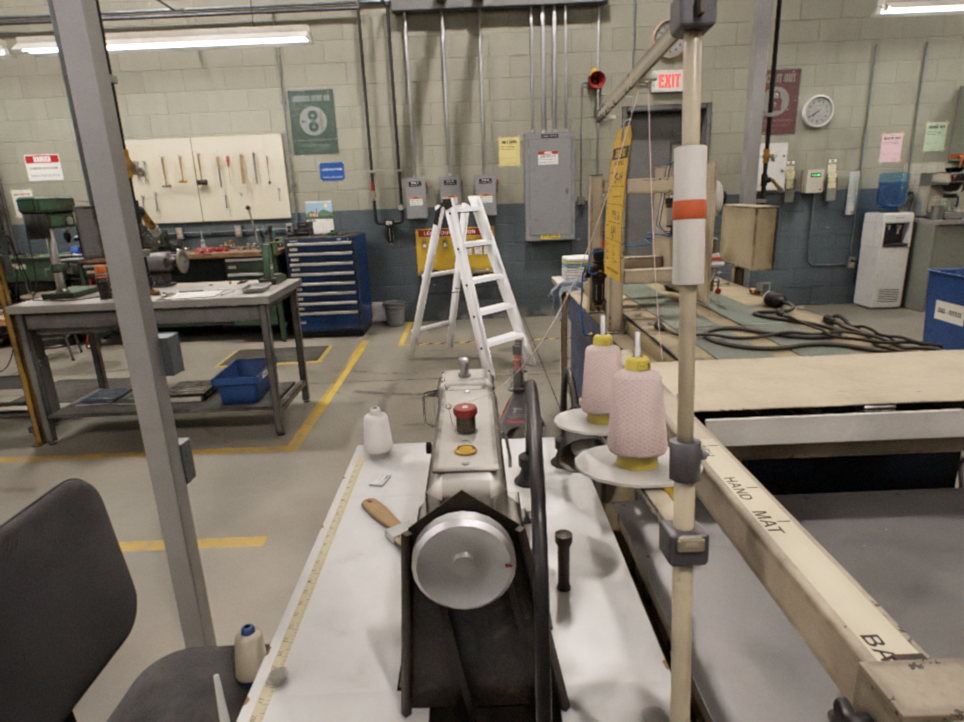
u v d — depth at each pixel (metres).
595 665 0.756
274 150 6.242
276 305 6.041
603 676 0.739
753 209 2.633
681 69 6.086
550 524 1.073
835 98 6.170
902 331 5.495
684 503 0.488
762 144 6.142
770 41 6.022
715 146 6.288
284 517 2.770
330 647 0.805
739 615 0.860
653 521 1.106
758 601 0.887
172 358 1.563
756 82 2.866
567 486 1.205
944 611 0.851
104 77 1.355
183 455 1.634
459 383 1.015
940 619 0.837
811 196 6.432
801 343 1.708
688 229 0.449
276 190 6.350
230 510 2.853
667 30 0.483
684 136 0.445
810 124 6.192
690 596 0.503
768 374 1.368
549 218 6.327
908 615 0.847
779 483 1.617
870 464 1.604
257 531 2.664
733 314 2.159
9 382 3.936
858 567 0.954
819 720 0.690
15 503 3.007
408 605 0.649
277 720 0.696
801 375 1.352
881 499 1.147
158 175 6.301
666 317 2.157
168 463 1.572
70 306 3.467
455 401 0.920
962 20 5.984
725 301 2.390
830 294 6.720
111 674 1.892
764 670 0.763
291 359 5.387
